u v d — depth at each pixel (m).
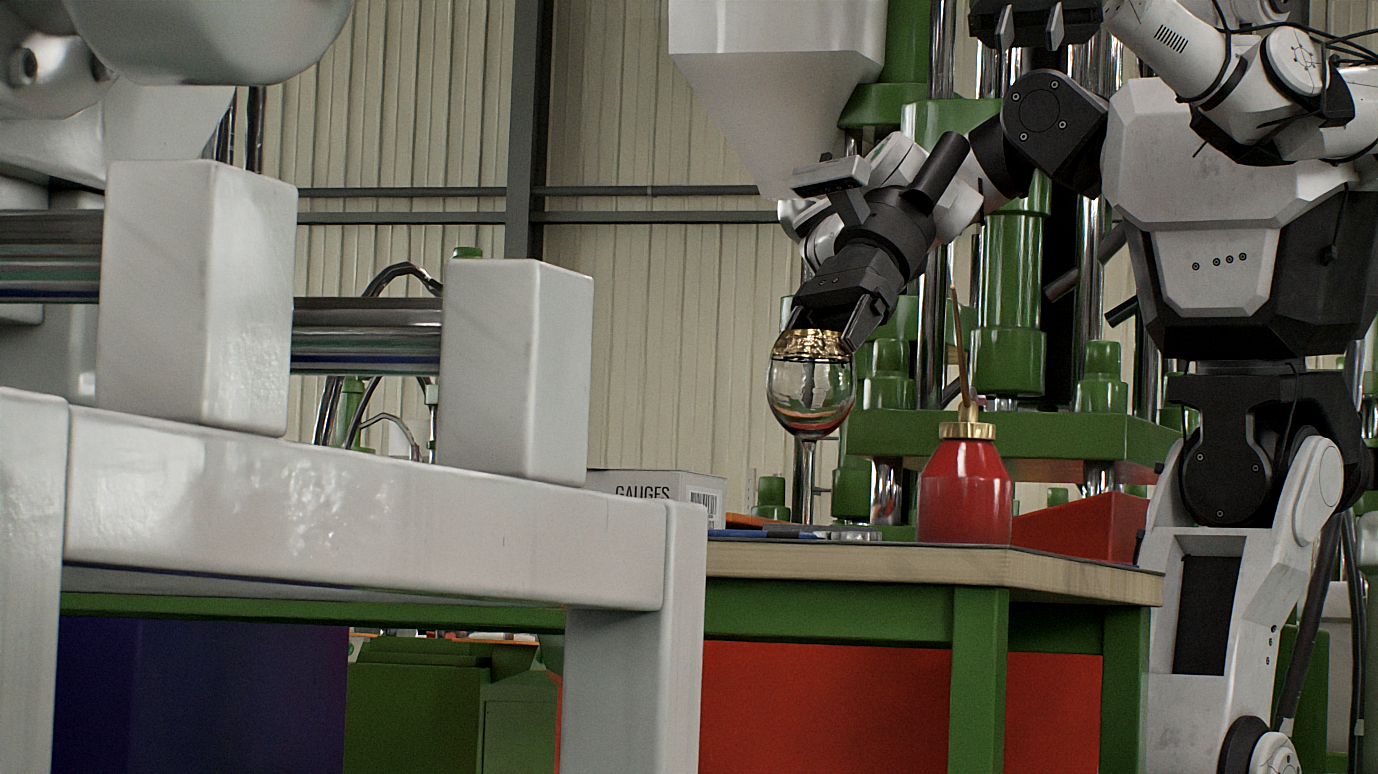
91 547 1.414
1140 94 4.034
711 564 3.324
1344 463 4.135
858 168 3.863
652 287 22.653
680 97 22.692
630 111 22.795
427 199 23.202
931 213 3.965
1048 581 3.364
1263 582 3.927
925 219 3.936
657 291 22.640
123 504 1.436
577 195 22.600
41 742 1.377
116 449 1.431
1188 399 4.036
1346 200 3.944
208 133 2.012
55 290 1.561
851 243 3.921
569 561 1.865
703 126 22.627
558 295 1.854
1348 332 4.068
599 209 22.811
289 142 23.557
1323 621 7.689
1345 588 7.654
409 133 23.274
